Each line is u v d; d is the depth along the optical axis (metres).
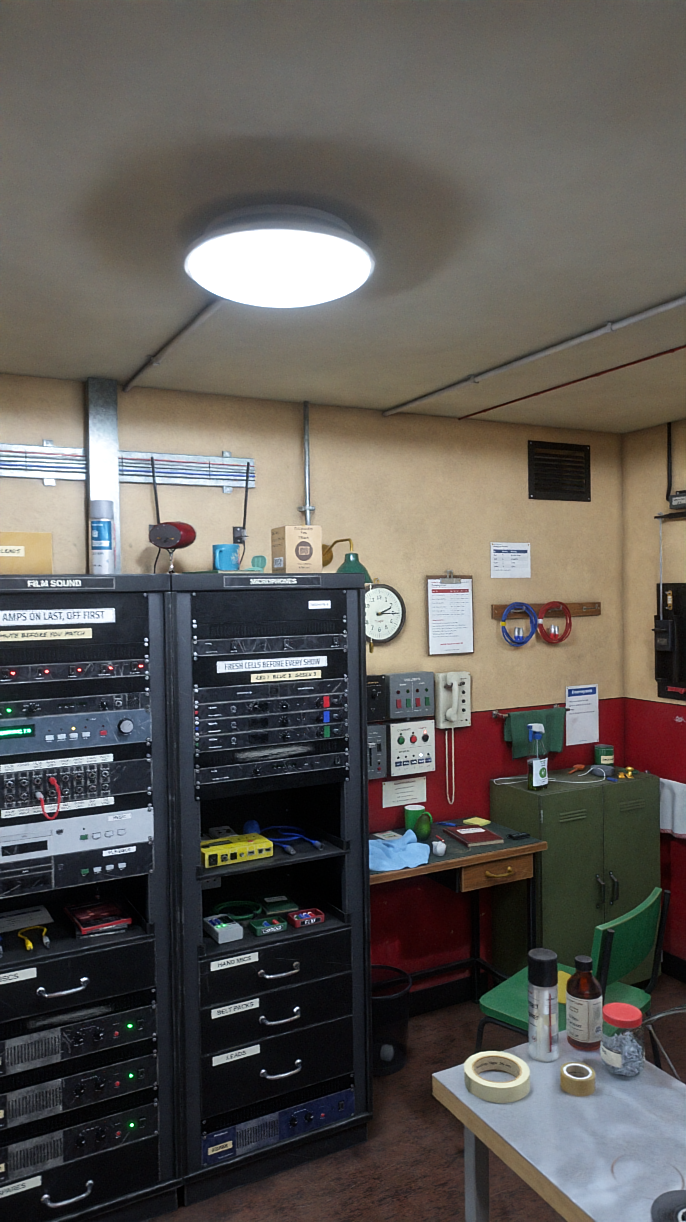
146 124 1.250
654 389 2.987
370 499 3.249
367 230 1.630
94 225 1.589
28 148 1.312
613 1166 1.188
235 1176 2.402
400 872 2.820
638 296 2.026
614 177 1.435
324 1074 2.519
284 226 1.473
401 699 3.239
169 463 2.862
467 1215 1.419
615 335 2.337
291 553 2.529
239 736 2.386
